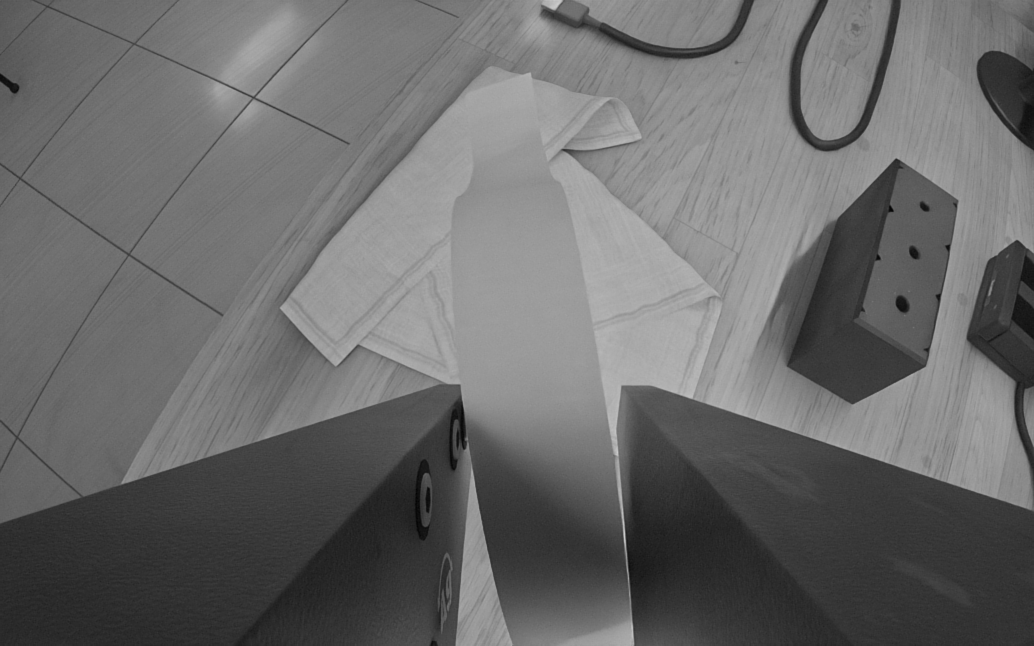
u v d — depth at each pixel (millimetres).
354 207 342
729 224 374
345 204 342
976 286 393
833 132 412
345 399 310
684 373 339
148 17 1419
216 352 307
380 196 333
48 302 1159
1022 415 362
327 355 313
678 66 408
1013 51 497
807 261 375
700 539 52
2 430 1059
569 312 93
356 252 327
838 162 404
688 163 383
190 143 1321
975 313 380
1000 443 359
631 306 345
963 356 374
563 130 362
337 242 324
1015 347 352
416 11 1522
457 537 92
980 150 437
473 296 94
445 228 341
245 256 1261
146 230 1245
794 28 441
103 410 1118
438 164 346
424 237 338
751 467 54
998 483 350
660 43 412
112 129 1304
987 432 360
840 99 424
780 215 382
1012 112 452
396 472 54
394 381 317
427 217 340
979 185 424
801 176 394
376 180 349
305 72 1420
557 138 360
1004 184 431
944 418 358
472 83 365
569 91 378
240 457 54
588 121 379
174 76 1371
